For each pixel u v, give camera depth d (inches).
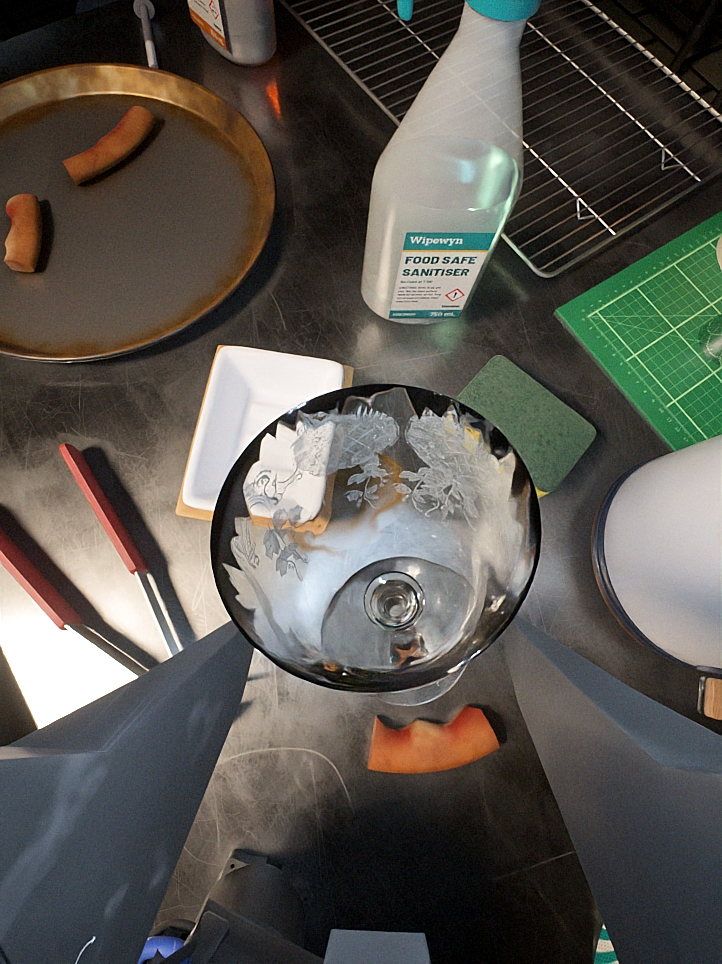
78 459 12.15
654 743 2.64
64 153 15.72
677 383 14.75
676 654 11.27
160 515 12.63
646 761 2.57
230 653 4.10
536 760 11.57
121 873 2.74
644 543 10.65
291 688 11.66
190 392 13.67
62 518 12.43
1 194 15.10
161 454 13.10
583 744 3.20
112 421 13.27
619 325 15.21
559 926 10.61
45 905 2.19
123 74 16.22
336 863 10.68
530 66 17.50
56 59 16.96
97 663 11.52
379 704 11.70
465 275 12.24
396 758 10.84
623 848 2.79
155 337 13.24
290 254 15.22
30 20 66.17
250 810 10.87
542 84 18.27
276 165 16.22
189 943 6.37
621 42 19.35
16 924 2.00
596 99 17.27
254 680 11.66
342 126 16.93
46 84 15.98
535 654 3.88
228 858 10.32
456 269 12.00
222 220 15.37
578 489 13.64
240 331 14.32
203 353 14.04
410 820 11.03
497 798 11.28
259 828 10.78
